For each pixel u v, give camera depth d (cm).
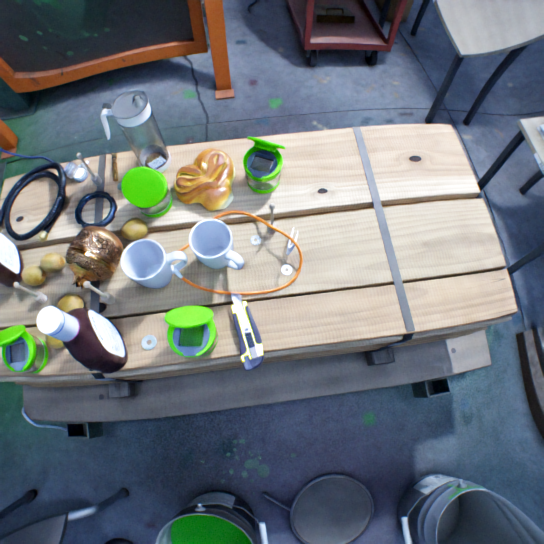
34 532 86.6
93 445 123.9
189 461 123.0
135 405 98.2
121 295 71.6
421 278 72.9
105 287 72.2
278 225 76.9
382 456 123.1
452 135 85.8
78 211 76.9
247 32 199.4
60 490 116.9
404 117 175.6
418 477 119.7
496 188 161.9
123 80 186.1
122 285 72.3
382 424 127.0
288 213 78.9
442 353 102.9
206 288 71.4
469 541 106.4
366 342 71.2
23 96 175.5
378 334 68.8
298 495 117.2
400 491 118.1
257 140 68.7
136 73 187.8
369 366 101.8
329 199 79.1
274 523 115.2
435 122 175.1
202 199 75.8
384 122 174.2
